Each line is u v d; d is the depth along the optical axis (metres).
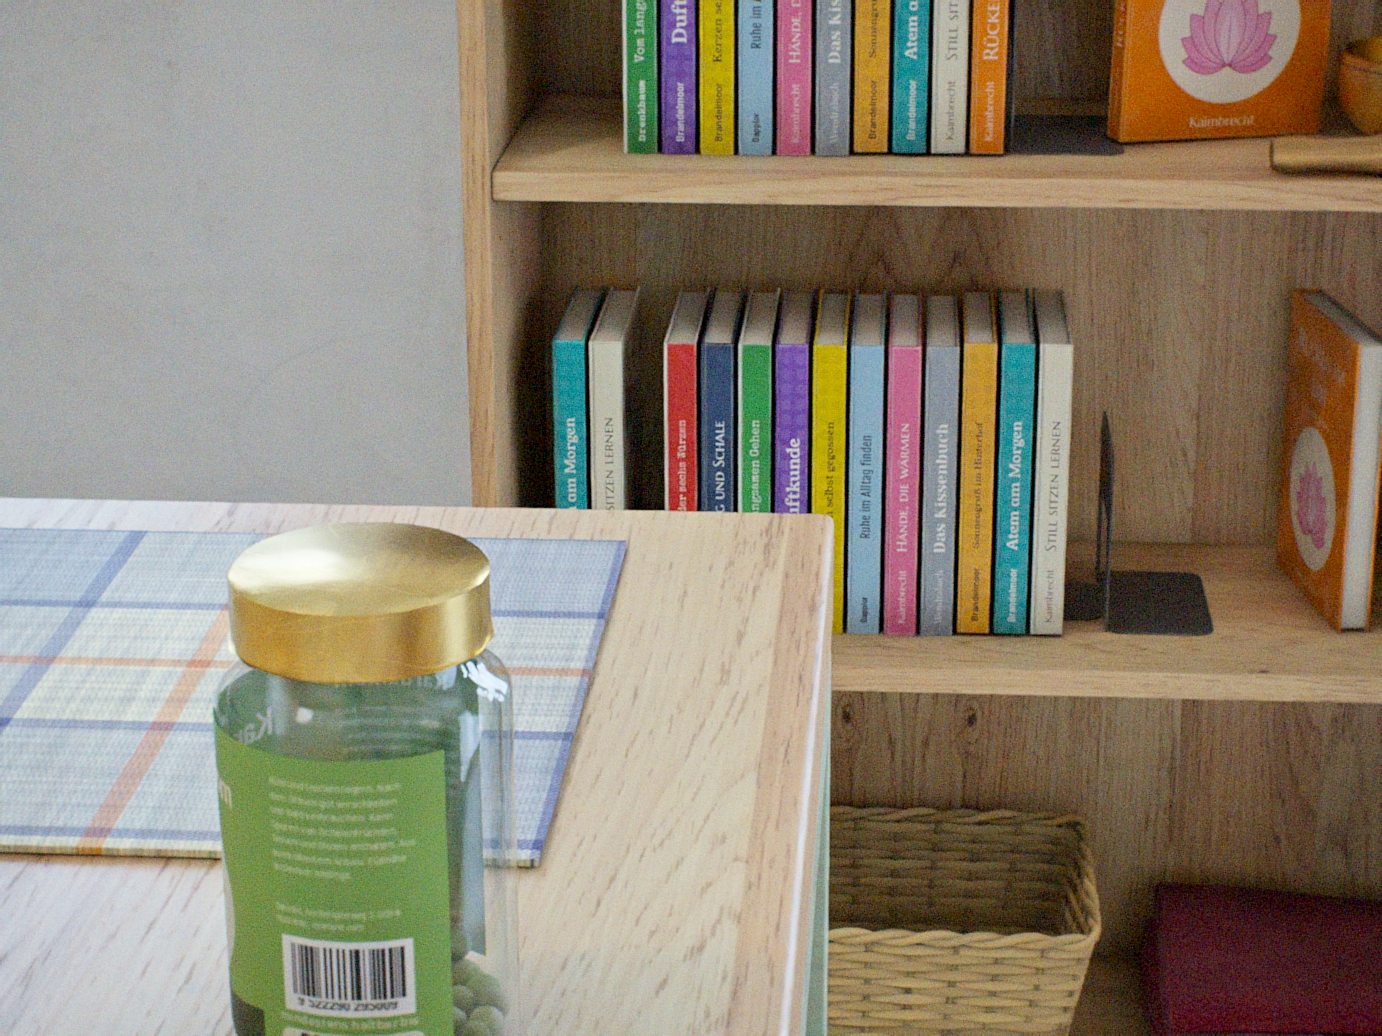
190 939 0.632
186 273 2.291
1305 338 2.140
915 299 2.155
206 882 0.658
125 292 2.300
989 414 2.041
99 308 2.306
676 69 1.978
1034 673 2.039
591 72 2.191
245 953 0.563
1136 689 2.038
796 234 2.220
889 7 1.955
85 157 2.267
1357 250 2.193
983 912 2.342
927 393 2.039
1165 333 2.225
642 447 2.285
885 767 2.358
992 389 2.035
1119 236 2.203
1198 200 1.923
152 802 0.691
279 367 2.311
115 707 0.745
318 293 2.289
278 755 0.590
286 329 2.300
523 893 0.652
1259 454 2.250
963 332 2.064
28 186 2.278
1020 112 2.122
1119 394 2.243
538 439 2.237
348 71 2.230
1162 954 2.221
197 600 0.815
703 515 0.886
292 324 2.299
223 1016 0.601
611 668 0.774
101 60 2.241
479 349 1.985
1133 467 2.261
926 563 2.080
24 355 2.323
